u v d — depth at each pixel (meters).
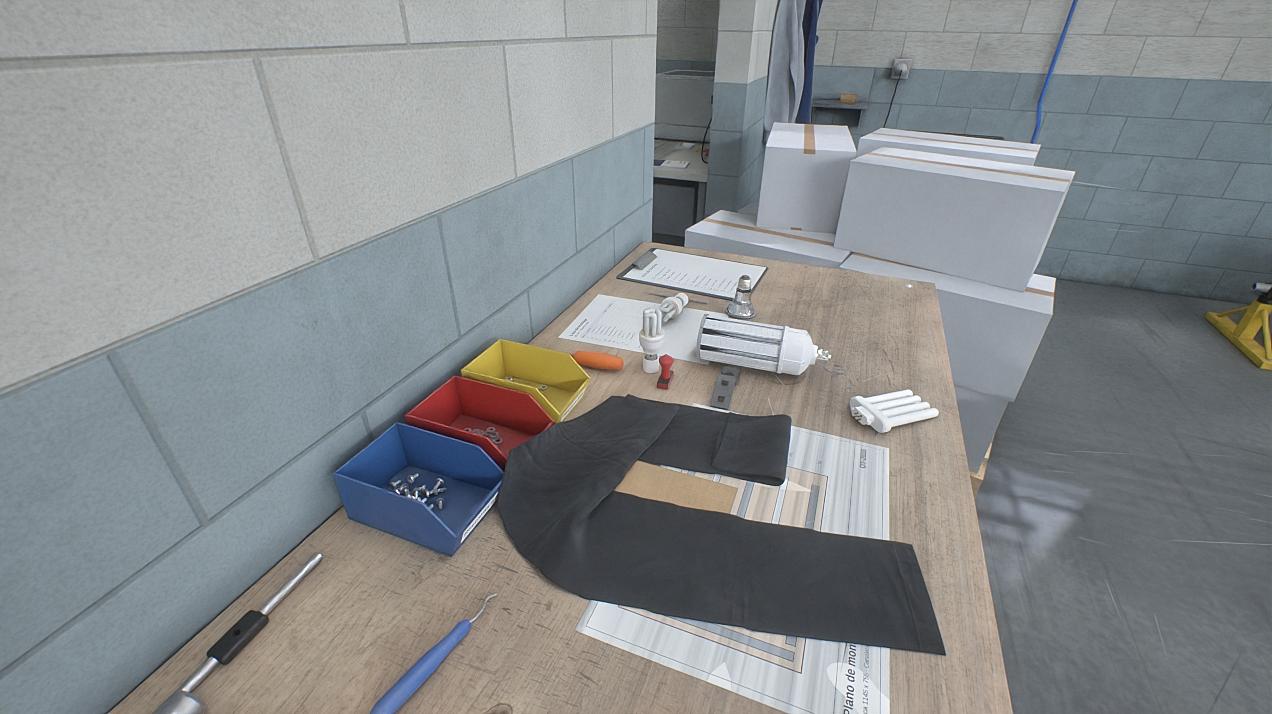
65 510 0.435
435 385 0.830
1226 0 2.814
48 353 0.407
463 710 0.494
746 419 0.853
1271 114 2.949
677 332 1.099
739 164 2.609
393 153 0.670
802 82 2.934
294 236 0.570
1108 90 3.139
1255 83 2.916
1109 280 3.571
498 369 0.928
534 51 0.900
